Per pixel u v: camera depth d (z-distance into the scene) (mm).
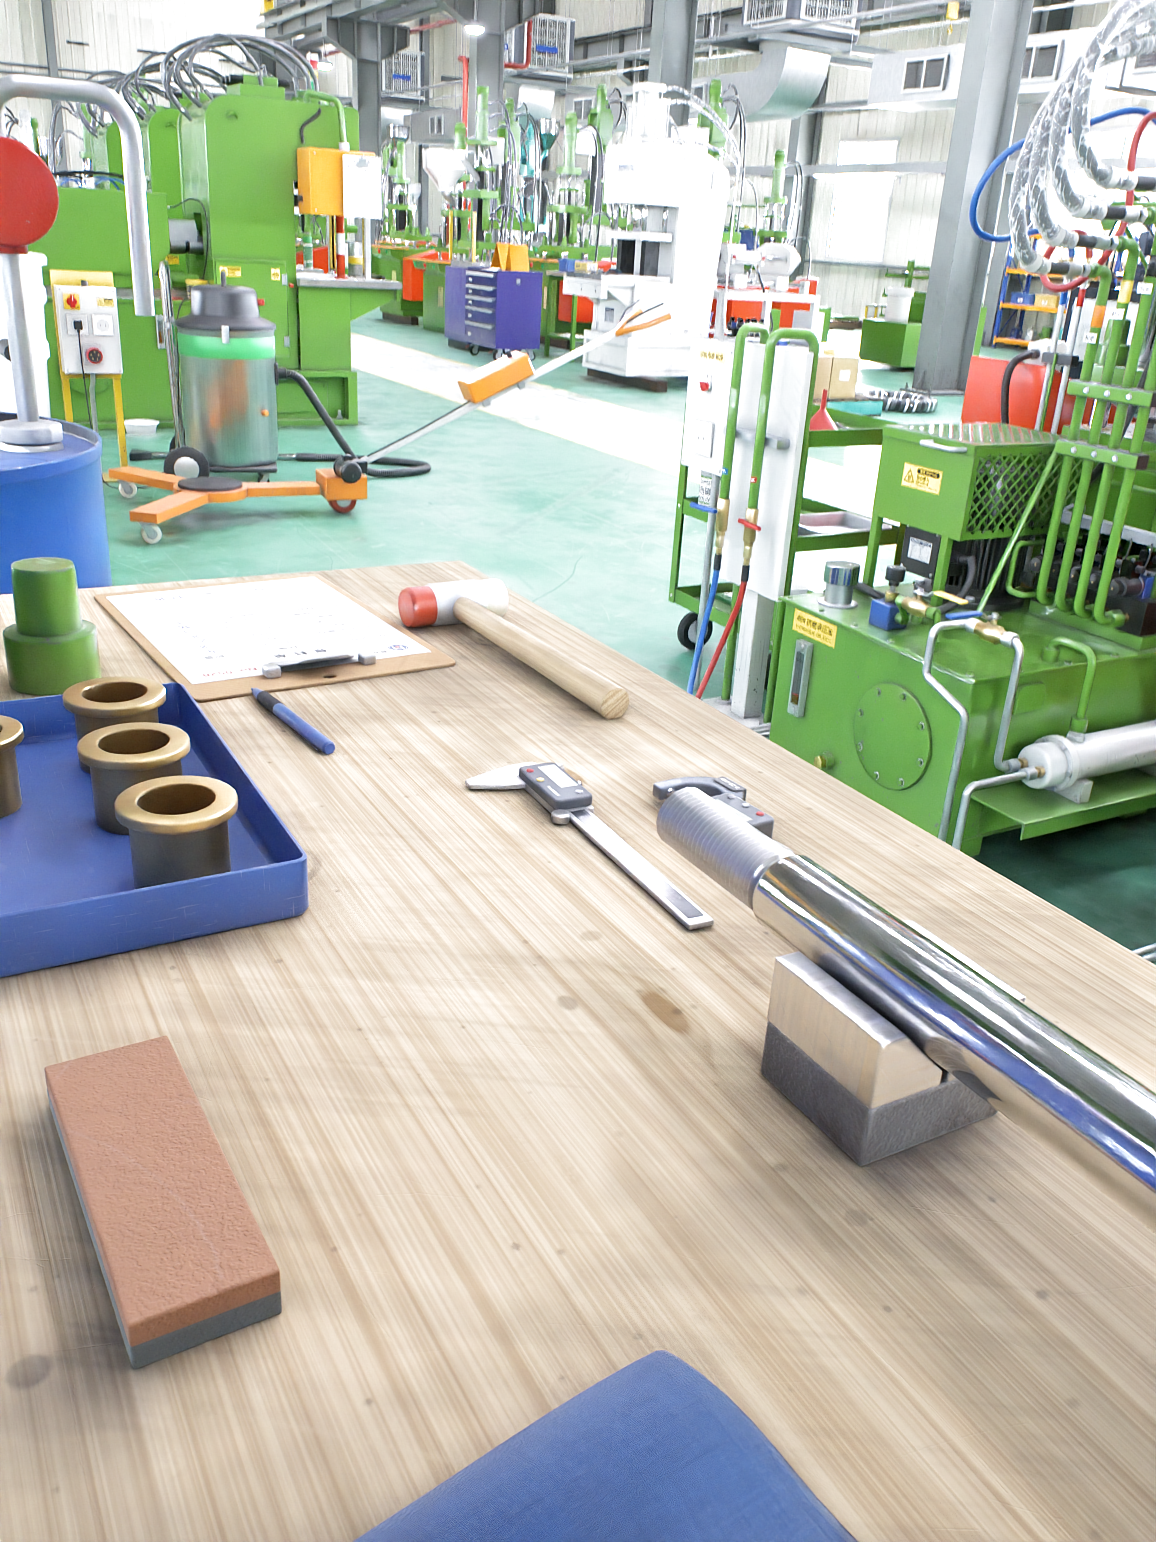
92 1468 370
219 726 911
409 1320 427
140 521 4643
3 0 23452
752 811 780
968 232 11073
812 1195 494
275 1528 356
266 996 599
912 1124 517
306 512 5358
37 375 4176
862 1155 508
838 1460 387
